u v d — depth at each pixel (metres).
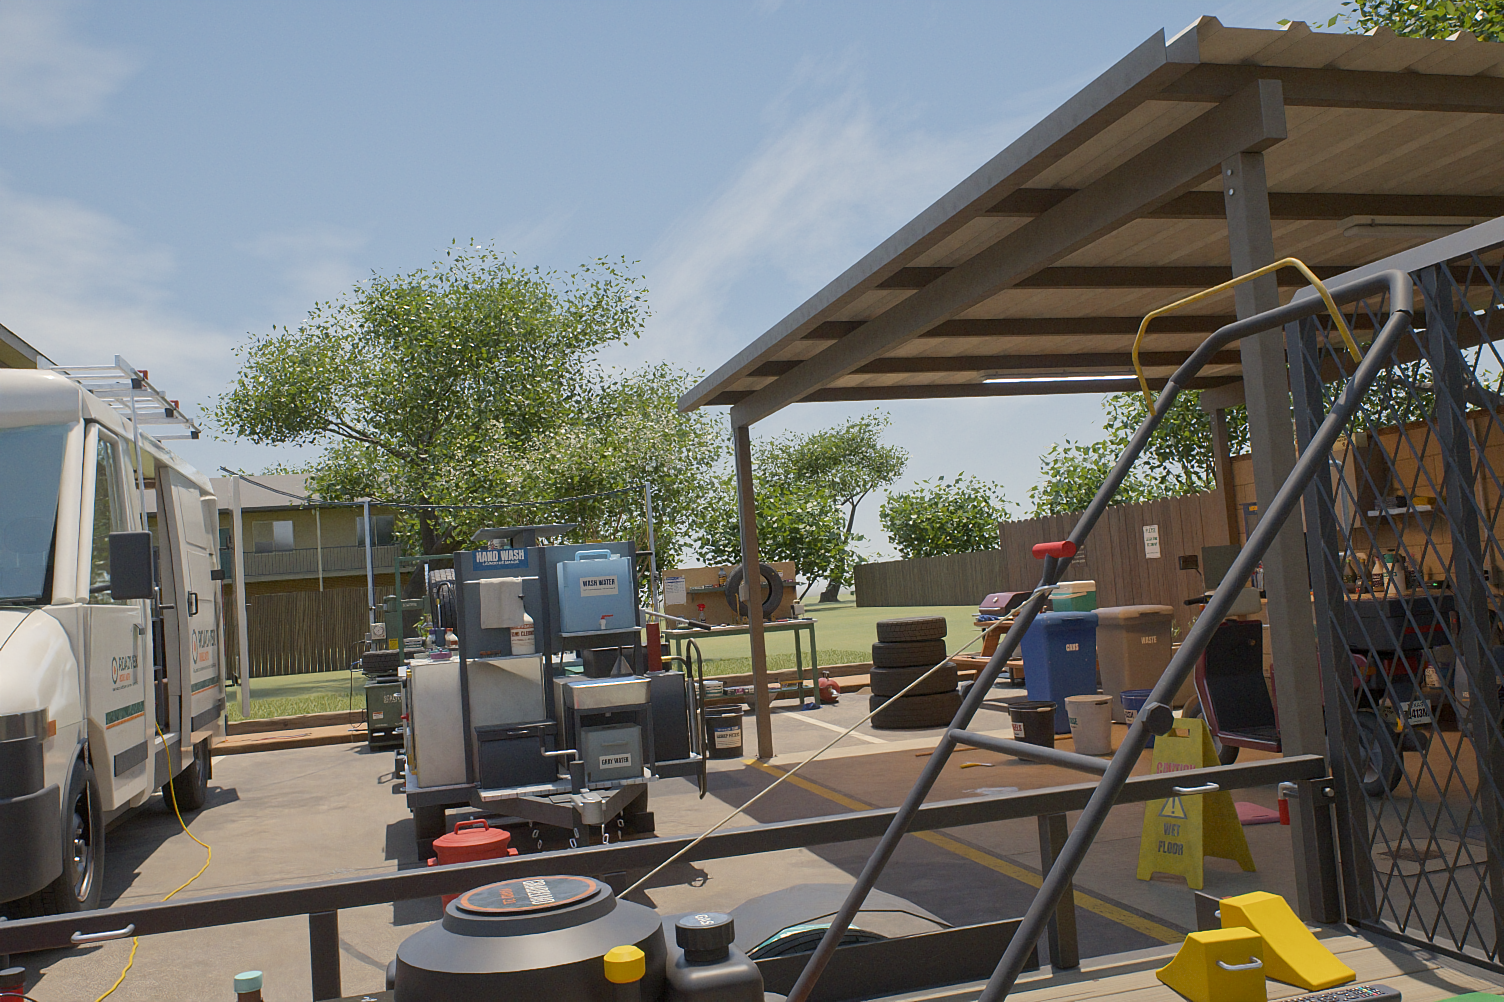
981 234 5.707
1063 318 7.633
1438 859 4.884
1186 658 1.308
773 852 5.964
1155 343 8.805
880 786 7.628
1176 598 11.487
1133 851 5.437
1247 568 1.332
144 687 6.590
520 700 5.558
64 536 5.589
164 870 6.647
